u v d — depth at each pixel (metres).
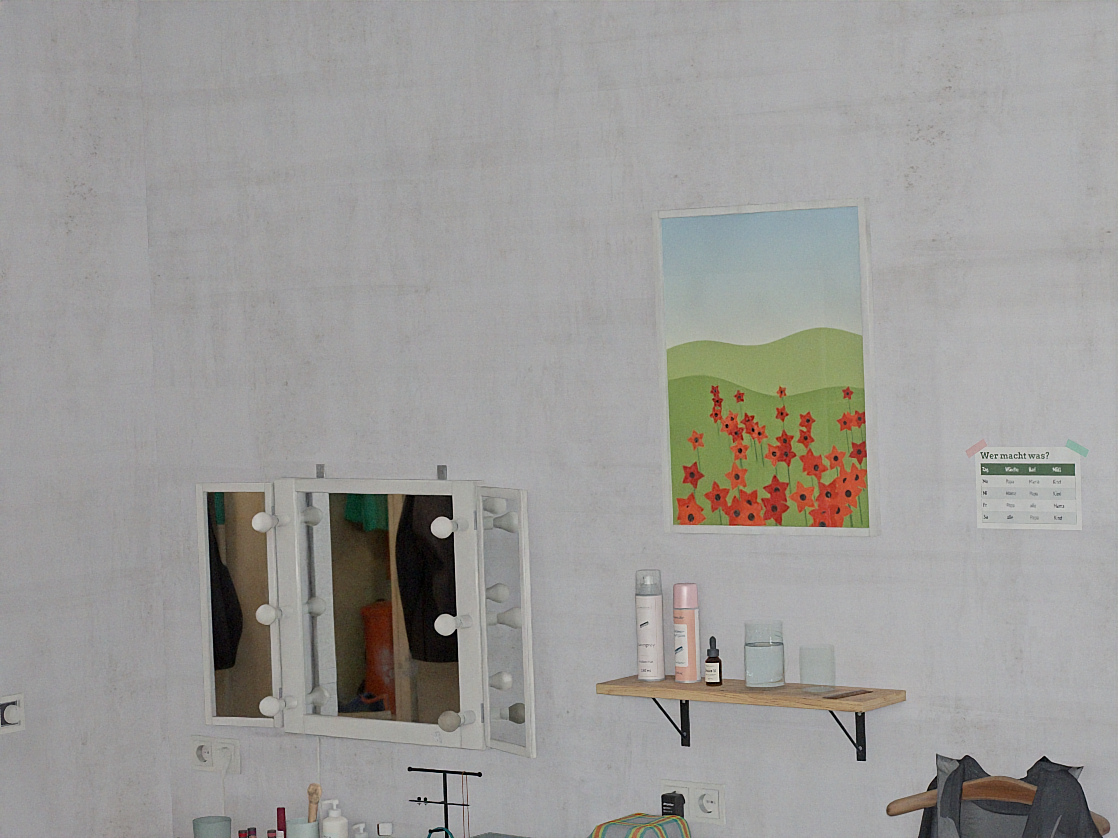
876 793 5.177
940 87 5.007
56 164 6.018
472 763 5.762
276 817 6.109
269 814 6.121
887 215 5.089
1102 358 4.846
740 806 5.363
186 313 6.182
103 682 6.133
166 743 6.290
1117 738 4.872
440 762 5.814
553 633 5.613
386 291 5.826
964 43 4.972
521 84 5.579
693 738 5.421
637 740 5.503
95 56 6.110
